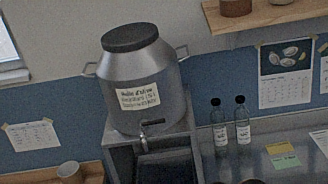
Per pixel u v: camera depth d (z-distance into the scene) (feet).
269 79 4.404
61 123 4.750
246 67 4.313
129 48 3.138
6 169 5.196
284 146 4.511
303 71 4.346
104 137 3.581
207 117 4.715
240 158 4.482
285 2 3.226
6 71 4.490
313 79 4.411
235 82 4.426
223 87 4.465
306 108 4.648
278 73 4.359
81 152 5.029
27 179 5.228
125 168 4.112
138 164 4.669
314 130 4.672
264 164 4.312
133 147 4.919
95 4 3.879
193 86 4.453
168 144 4.894
